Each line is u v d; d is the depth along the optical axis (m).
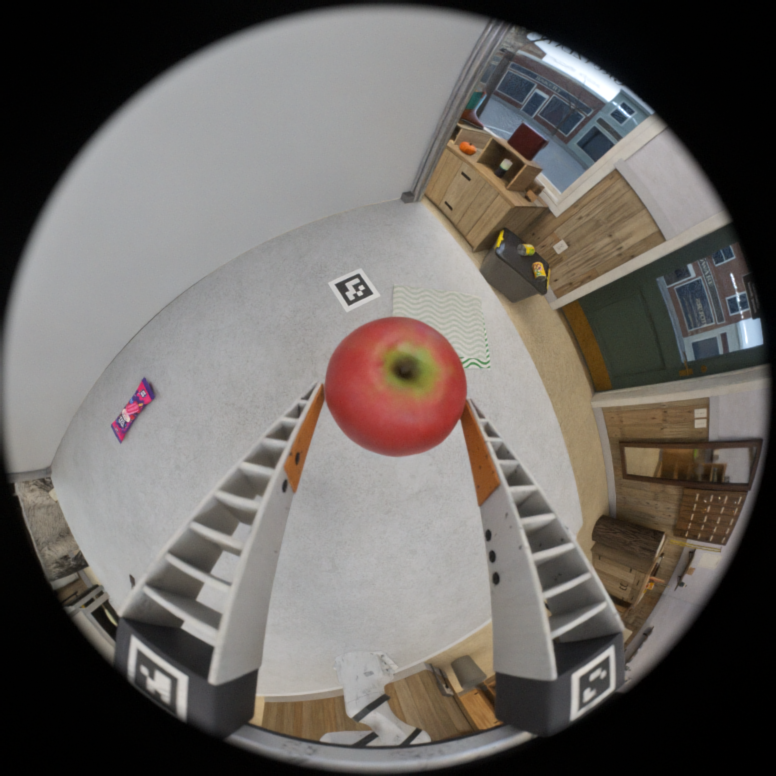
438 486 0.456
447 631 0.415
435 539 0.442
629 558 0.918
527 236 1.327
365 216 0.494
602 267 0.919
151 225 0.181
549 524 0.055
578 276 1.142
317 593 0.376
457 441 0.474
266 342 0.420
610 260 0.832
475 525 0.463
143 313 0.323
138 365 0.344
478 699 0.709
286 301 0.435
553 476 0.524
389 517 0.430
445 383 0.089
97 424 0.286
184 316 0.384
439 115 0.239
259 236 0.409
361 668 0.296
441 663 1.015
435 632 0.409
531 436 0.517
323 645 0.348
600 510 1.496
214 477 0.369
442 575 0.435
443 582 0.433
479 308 0.517
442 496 0.455
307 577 0.379
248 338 0.413
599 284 1.005
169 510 0.328
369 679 0.258
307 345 0.435
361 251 0.479
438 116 0.242
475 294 0.525
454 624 0.422
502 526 0.059
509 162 0.756
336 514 0.411
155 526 0.307
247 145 0.176
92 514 0.223
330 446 0.424
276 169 0.262
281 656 0.310
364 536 0.416
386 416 0.083
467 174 0.951
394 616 0.399
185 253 0.299
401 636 0.391
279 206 0.359
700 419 0.461
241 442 0.390
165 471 0.340
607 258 0.845
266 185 0.286
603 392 1.446
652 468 0.944
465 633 0.423
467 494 0.467
